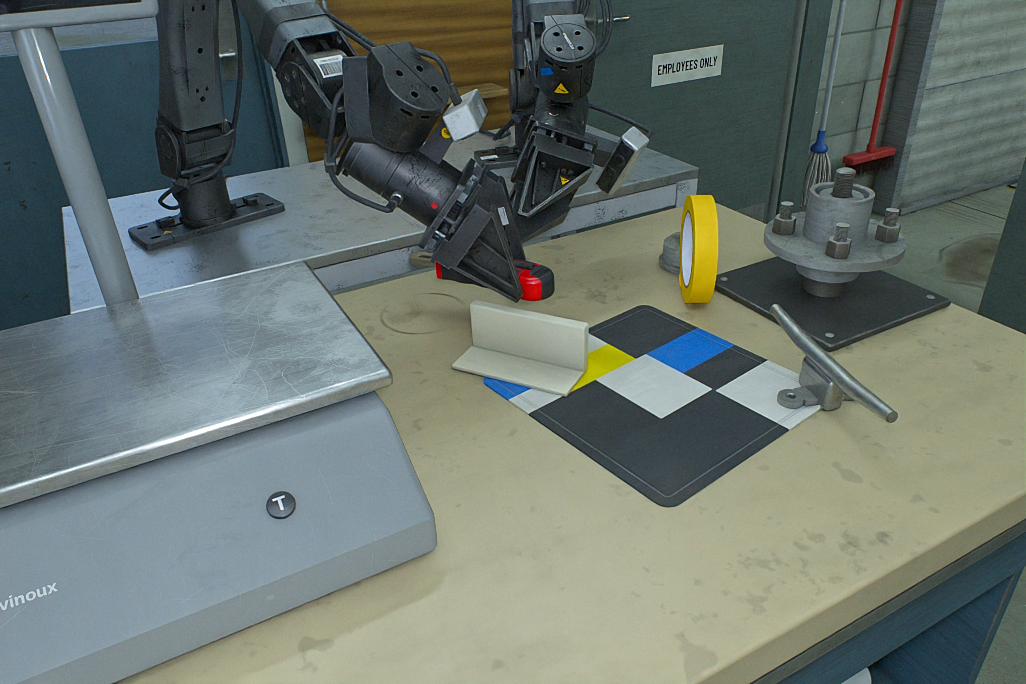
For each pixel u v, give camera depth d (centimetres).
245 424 50.1
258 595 46.0
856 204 75.3
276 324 60.5
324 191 111.9
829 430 63.1
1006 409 64.7
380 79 63.1
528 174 78.5
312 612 48.9
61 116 58.4
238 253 93.2
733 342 75.8
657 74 252.5
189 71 86.2
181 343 58.4
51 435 48.8
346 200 108.2
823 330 75.6
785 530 53.6
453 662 45.4
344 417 52.7
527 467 60.5
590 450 61.7
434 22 219.5
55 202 200.9
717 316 80.5
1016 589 165.6
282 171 121.0
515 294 73.1
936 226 337.9
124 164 204.8
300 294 64.9
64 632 42.3
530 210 78.4
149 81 199.2
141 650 43.6
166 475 48.0
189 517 46.9
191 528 46.6
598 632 46.8
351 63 64.8
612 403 67.2
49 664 41.4
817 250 77.1
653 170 114.7
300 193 111.6
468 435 64.3
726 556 51.7
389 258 96.8
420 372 73.1
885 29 311.2
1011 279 187.6
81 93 193.1
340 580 48.7
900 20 313.2
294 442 50.9
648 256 94.1
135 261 92.3
